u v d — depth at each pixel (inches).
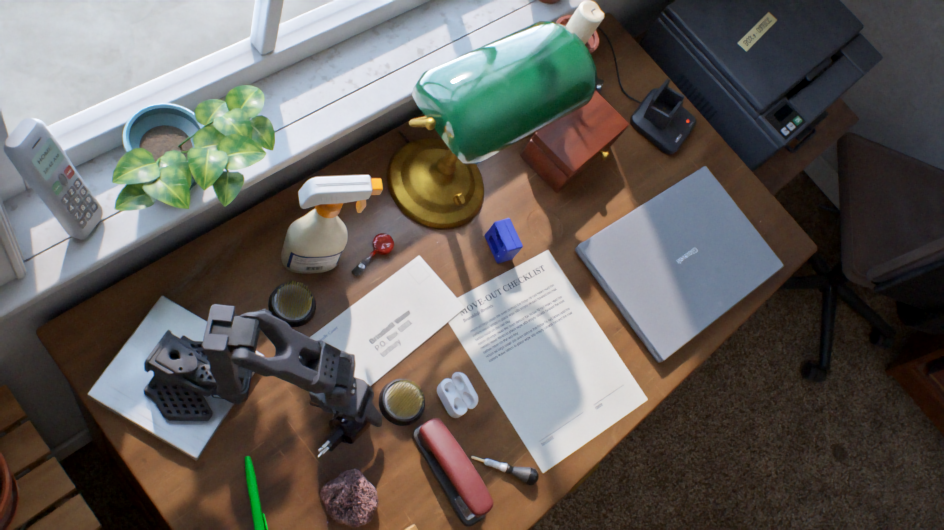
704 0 63.26
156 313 41.96
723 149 60.29
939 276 68.45
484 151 38.60
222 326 33.12
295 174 49.44
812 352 93.43
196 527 39.00
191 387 38.98
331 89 44.58
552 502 45.09
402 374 45.44
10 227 32.84
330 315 45.54
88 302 41.71
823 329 90.40
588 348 49.75
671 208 55.20
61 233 36.83
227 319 33.06
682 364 51.45
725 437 85.18
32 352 44.67
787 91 63.13
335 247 43.60
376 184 39.73
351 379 38.37
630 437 81.74
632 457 80.71
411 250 48.78
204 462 40.33
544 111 40.17
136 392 40.08
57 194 34.05
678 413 84.34
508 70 39.26
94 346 40.93
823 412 90.18
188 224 44.83
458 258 49.55
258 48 41.65
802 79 64.33
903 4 85.46
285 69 44.19
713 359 88.52
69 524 39.74
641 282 51.92
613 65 60.29
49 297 40.57
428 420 44.82
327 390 36.07
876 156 82.47
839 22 67.64
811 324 94.78
